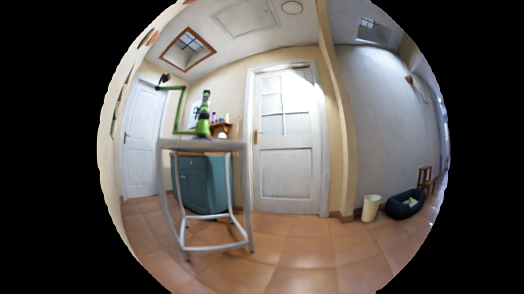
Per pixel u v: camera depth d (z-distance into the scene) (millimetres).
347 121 1023
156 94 1247
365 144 1087
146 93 995
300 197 1343
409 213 409
